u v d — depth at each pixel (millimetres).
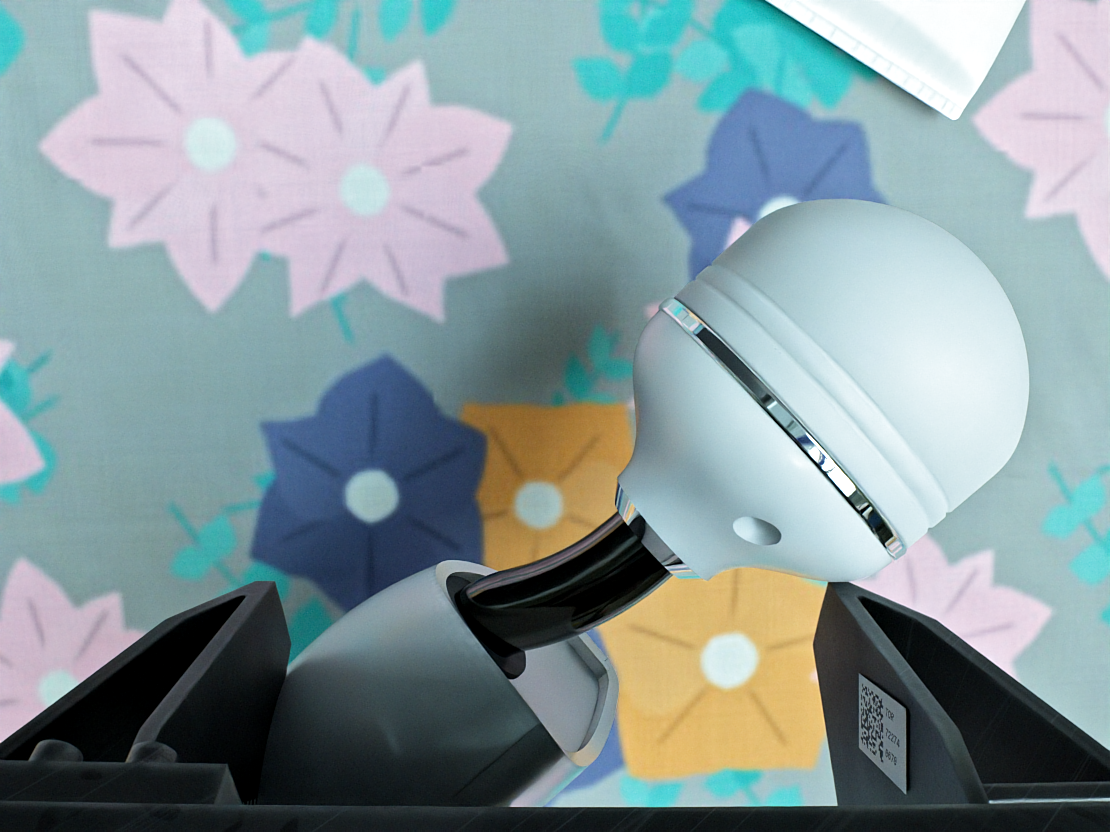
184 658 119
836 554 116
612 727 240
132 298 220
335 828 60
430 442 228
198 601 230
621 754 241
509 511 231
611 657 238
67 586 228
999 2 203
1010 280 229
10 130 213
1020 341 117
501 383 227
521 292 224
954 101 214
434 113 217
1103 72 223
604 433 230
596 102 219
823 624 132
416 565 232
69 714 106
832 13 211
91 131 214
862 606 121
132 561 228
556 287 224
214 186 217
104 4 210
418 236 221
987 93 223
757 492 113
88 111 213
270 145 216
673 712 240
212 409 224
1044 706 106
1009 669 243
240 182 217
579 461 230
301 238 220
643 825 60
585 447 230
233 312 221
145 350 221
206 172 217
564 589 134
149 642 114
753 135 221
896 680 103
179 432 225
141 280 219
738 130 221
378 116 217
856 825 60
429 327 224
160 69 213
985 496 236
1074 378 233
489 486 230
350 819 61
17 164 214
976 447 113
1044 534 239
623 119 219
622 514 133
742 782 244
